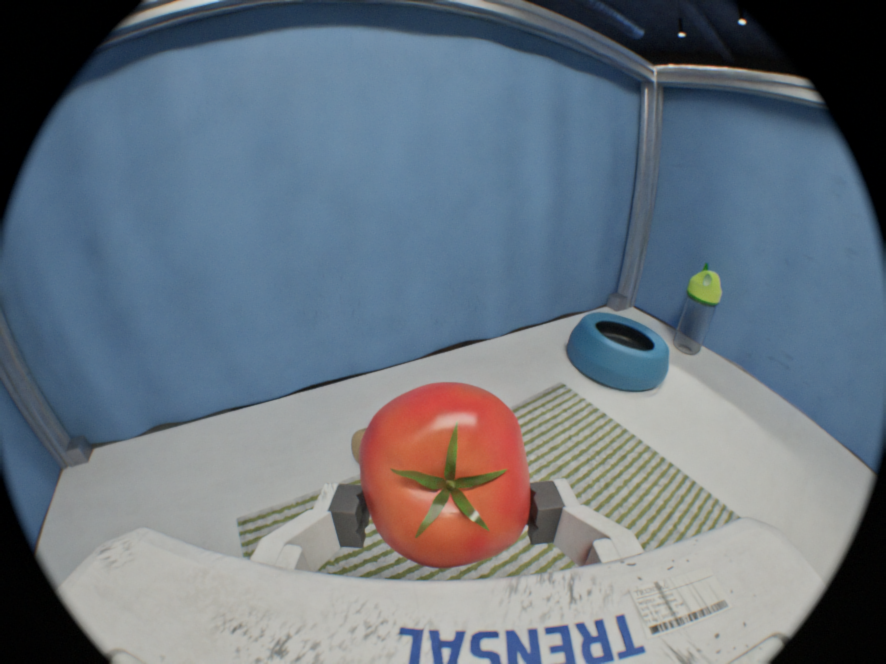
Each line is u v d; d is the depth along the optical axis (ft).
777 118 0.955
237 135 1.009
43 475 0.788
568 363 1.885
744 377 1.664
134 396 1.260
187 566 0.176
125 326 1.093
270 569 0.198
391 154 1.343
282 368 1.600
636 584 0.173
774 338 1.468
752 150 1.220
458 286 1.893
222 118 0.937
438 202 1.585
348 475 1.243
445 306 1.916
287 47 0.884
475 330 2.096
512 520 0.279
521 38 1.243
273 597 0.171
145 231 0.987
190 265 1.147
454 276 1.847
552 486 0.342
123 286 1.012
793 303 1.283
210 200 1.075
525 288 2.118
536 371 1.827
